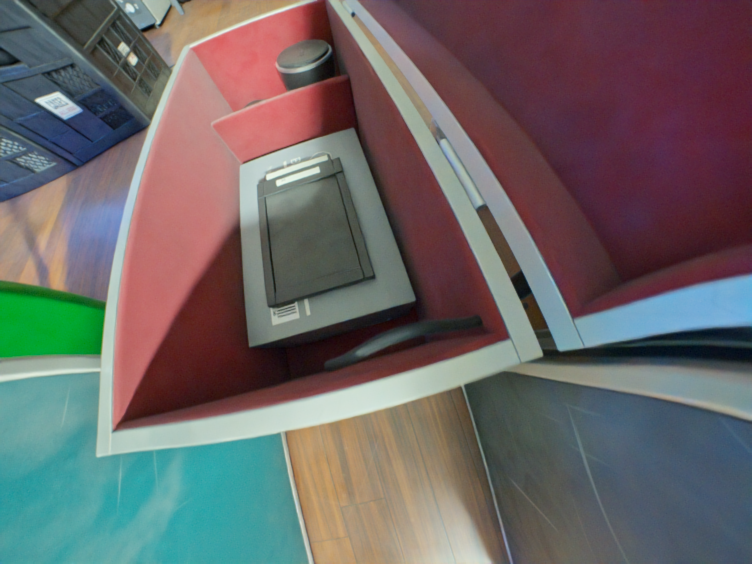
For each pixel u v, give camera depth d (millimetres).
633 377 60
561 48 96
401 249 300
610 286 88
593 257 93
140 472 116
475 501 257
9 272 523
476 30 140
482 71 146
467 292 117
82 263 487
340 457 296
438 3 164
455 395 307
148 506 112
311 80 282
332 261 242
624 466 67
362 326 314
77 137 583
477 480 266
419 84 138
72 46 431
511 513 193
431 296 204
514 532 191
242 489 193
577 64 92
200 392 163
